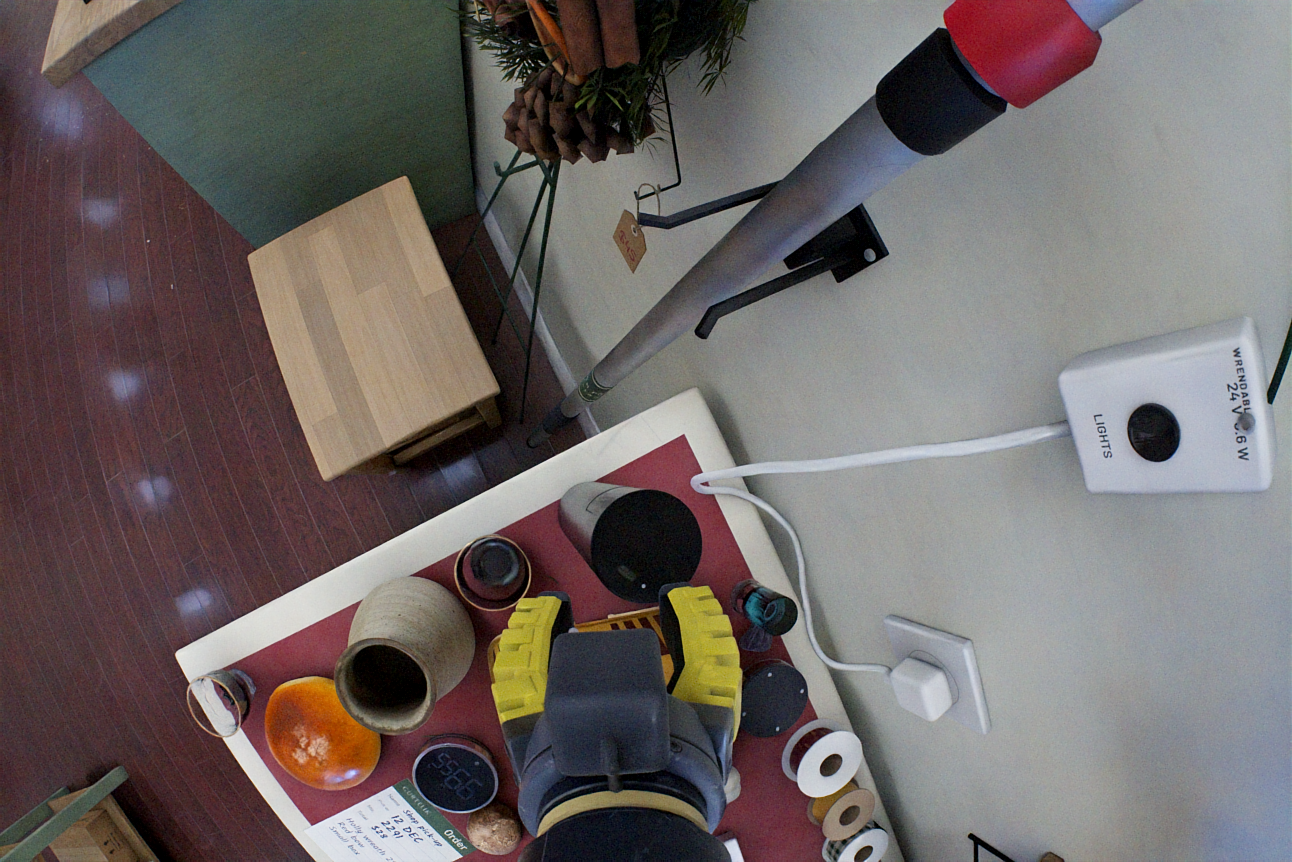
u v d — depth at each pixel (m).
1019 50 0.075
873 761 0.474
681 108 0.287
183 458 0.917
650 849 0.072
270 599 0.946
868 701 0.428
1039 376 0.160
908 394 0.236
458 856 0.341
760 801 0.407
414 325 0.641
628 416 0.774
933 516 0.254
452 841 0.342
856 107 0.178
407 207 0.649
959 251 0.171
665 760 0.088
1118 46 0.074
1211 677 0.103
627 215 0.325
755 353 0.359
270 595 0.947
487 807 0.338
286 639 0.331
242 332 0.976
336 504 1.006
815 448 0.342
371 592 0.321
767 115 0.227
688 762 0.098
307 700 0.295
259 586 0.942
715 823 0.103
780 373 0.341
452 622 0.316
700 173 0.309
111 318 0.874
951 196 0.161
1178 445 0.094
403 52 0.548
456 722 0.357
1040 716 0.211
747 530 0.424
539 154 0.271
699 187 0.318
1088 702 0.173
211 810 0.820
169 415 0.913
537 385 1.129
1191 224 0.081
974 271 0.169
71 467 0.815
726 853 0.080
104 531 0.834
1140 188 0.092
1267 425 0.066
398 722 0.247
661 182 0.359
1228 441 0.078
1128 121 0.085
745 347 0.368
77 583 0.790
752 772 0.408
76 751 0.704
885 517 0.298
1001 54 0.079
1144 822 0.134
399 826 0.333
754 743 0.411
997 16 0.073
